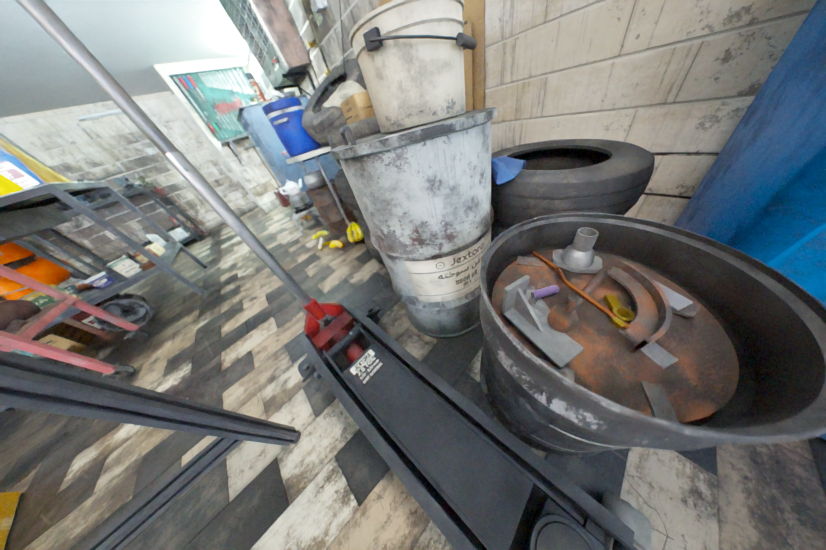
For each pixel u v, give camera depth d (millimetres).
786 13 339
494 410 476
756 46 380
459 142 317
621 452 400
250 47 1485
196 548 417
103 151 2218
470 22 669
